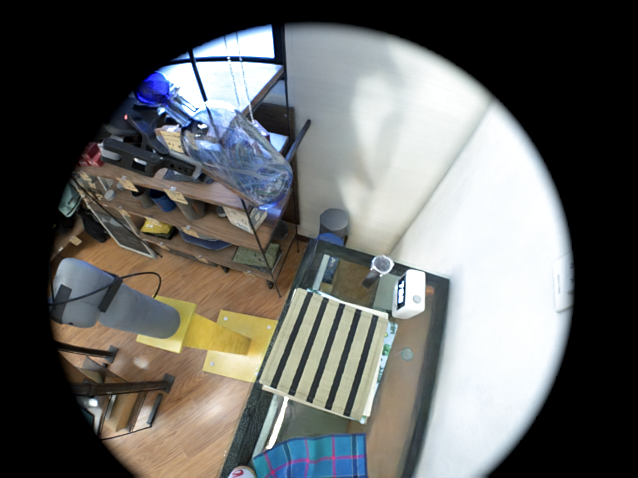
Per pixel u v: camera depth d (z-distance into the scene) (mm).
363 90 617
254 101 482
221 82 503
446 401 396
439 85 527
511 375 271
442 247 642
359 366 445
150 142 217
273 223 924
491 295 370
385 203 1024
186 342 637
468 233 512
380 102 634
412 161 785
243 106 462
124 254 1541
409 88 567
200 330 711
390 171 858
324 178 1006
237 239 896
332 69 586
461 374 382
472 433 299
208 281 1479
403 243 1117
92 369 1080
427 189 873
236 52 700
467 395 346
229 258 1242
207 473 1097
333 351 454
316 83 639
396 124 682
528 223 317
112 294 364
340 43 508
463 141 647
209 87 495
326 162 921
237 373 1277
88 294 311
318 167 959
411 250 946
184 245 1267
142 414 1189
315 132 806
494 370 307
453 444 329
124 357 1297
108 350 1300
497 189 429
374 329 470
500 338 317
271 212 942
